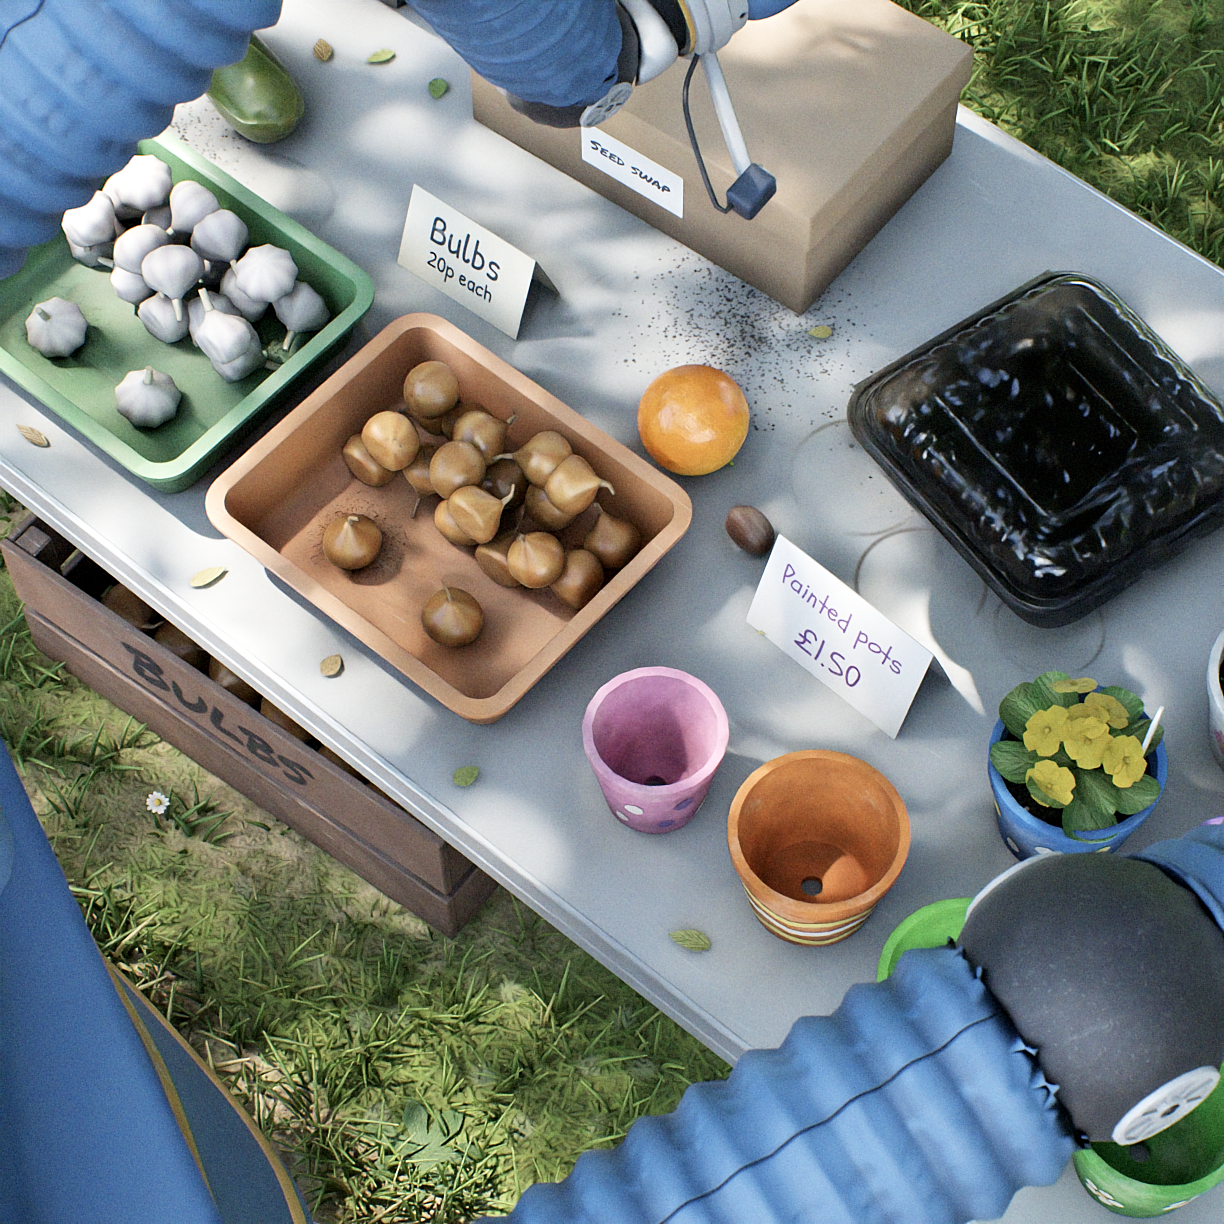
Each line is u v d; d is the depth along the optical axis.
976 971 1.042
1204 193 2.955
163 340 1.991
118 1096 1.160
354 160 2.084
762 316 2.010
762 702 1.853
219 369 1.956
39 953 1.192
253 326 2.001
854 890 1.776
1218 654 1.770
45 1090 1.159
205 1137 1.438
